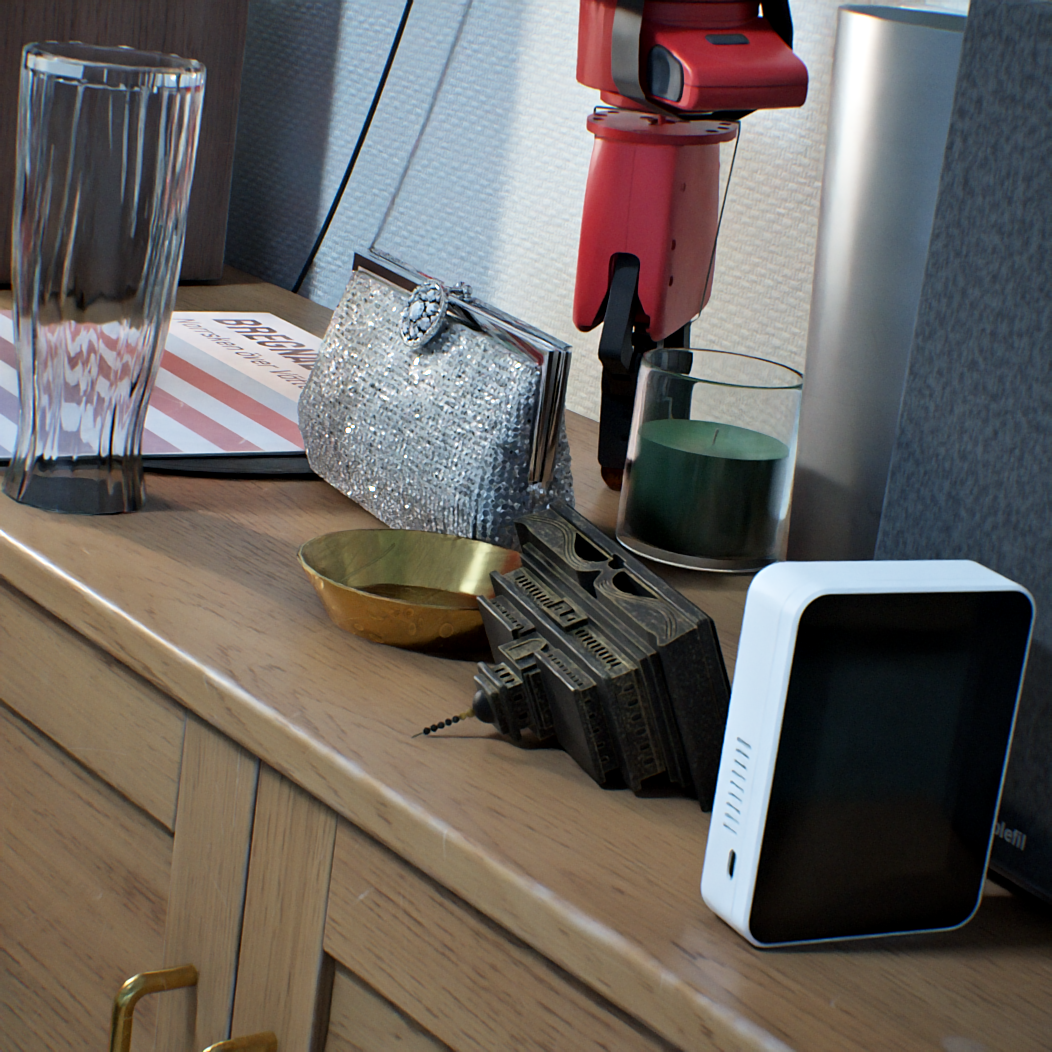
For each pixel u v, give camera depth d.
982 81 0.875
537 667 0.959
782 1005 0.783
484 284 1.656
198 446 1.304
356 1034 0.963
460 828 0.885
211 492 1.252
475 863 0.870
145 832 1.085
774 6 1.273
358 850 0.942
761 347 1.451
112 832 1.109
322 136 1.797
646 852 0.886
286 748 0.963
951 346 0.892
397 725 0.974
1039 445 0.856
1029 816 0.864
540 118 1.600
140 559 1.133
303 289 1.827
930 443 0.903
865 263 1.056
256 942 1.004
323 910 0.964
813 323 1.094
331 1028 0.977
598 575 0.973
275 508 1.240
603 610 0.956
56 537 1.148
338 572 1.117
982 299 0.878
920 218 1.037
